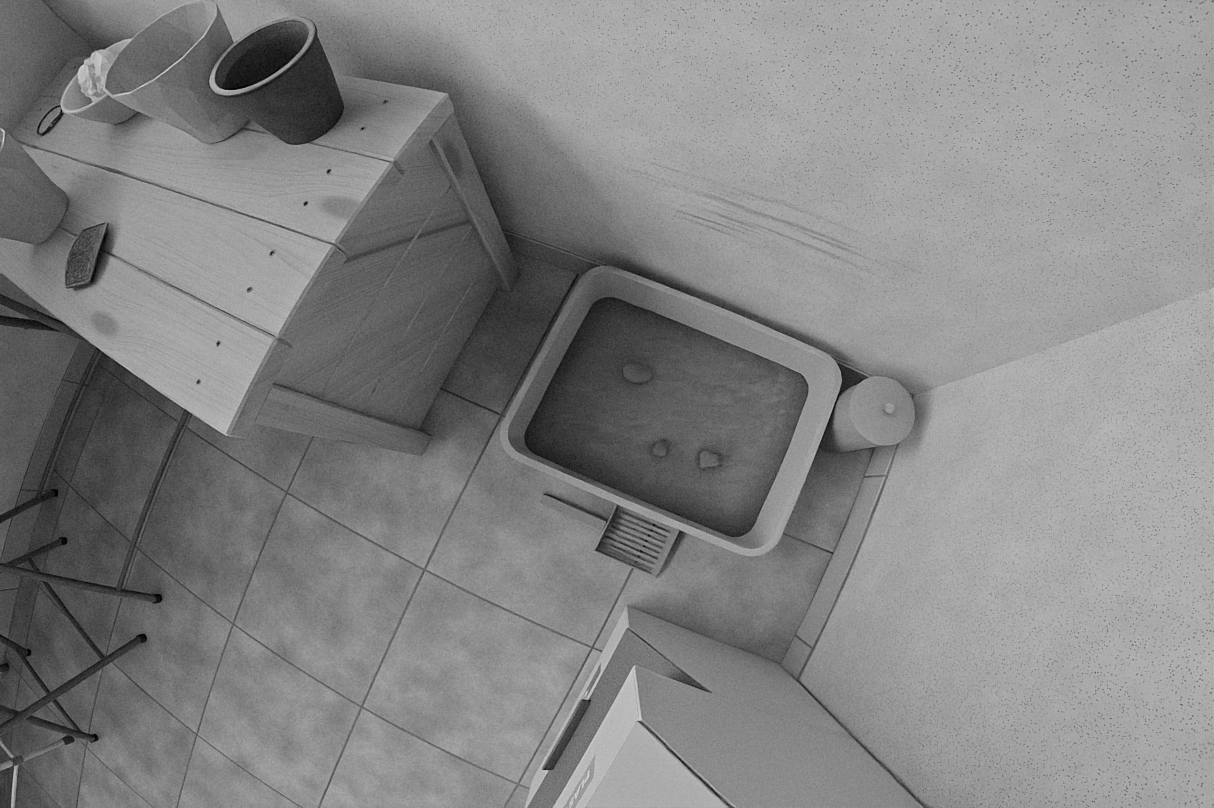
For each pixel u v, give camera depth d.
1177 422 0.262
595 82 0.406
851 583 0.686
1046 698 0.280
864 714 0.489
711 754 0.332
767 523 0.707
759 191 0.471
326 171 0.408
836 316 0.644
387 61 0.462
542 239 0.813
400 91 0.424
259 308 0.384
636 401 0.792
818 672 0.639
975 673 0.369
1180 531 0.231
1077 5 0.157
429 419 0.841
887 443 0.638
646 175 0.526
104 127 0.452
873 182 0.383
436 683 0.757
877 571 0.633
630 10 0.310
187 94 0.336
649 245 0.687
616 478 0.768
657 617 0.770
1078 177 0.257
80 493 0.836
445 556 0.798
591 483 0.705
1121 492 0.299
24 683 0.748
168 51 0.355
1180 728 0.167
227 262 0.395
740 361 0.797
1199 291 0.262
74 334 0.594
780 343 0.730
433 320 0.675
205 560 0.804
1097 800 0.191
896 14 0.226
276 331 0.379
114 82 0.317
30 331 0.701
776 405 0.782
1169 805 0.145
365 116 0.420
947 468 0.579
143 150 0.435
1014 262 0.375
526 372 0.851
